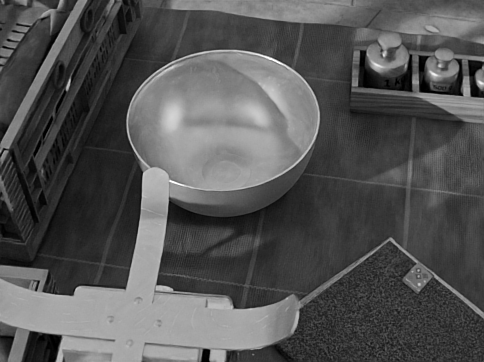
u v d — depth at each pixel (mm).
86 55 955
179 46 1083
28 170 842
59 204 923
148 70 1055
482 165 944
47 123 850
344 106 1007
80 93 949
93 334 573
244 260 871
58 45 858
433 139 971
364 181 934
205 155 962
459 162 948
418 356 785
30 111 804
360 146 966
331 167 947
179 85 955
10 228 838
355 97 982
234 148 968
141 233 624
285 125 955
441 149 961
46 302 589
